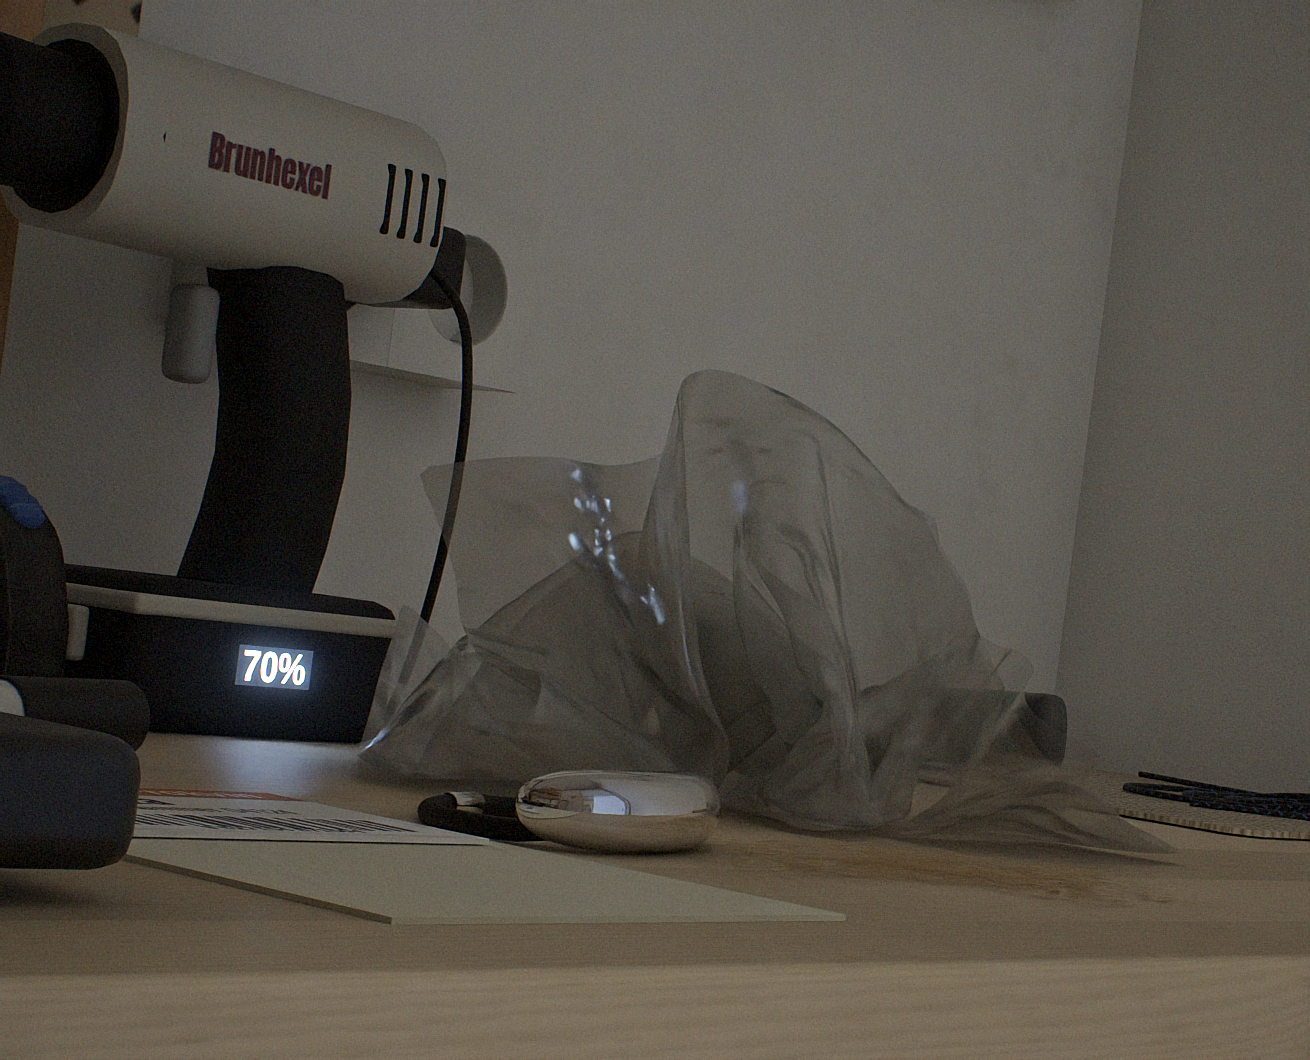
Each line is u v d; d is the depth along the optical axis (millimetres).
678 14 1166
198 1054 375
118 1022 364
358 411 1057
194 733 843
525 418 1122
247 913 443
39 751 417
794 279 1237
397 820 608
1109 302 1415
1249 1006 579
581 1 1123
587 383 1147
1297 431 1341
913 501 1316
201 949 398
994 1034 512
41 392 951
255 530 872
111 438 974
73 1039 359
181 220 825
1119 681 1394
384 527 1072
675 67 1168
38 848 418
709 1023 452
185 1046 373
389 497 1073
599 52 1134
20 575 774
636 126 1154
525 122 1107
